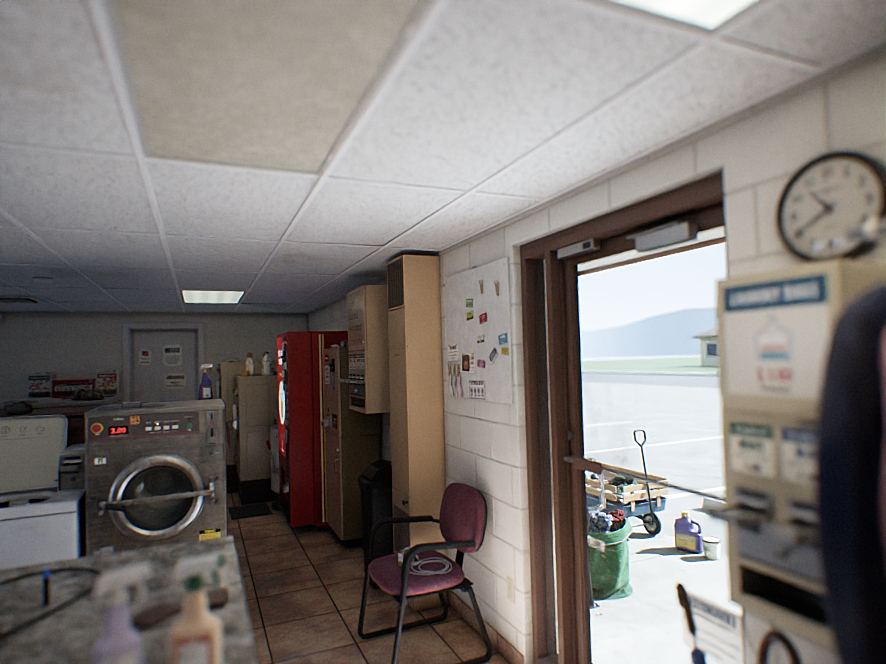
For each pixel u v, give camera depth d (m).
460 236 3.243
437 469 3.592
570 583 2.566
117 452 2.909
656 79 1.437
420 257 3.605
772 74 1.428
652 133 1.791
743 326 1.340
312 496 5.175
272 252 3.538
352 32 1.195
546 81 1.425
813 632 1.196
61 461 3.014
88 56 1.257
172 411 3.015
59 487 2.998
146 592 1.662
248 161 1.943
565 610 2.549
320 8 1.110
